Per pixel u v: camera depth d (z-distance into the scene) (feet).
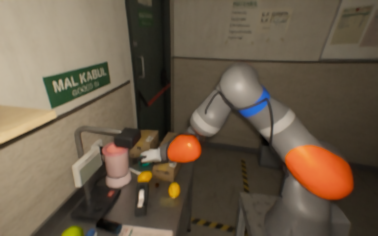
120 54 4.128
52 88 2.617
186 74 8.439
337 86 7.618
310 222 2.658
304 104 8.047
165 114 8.482
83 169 2.861
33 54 2.405
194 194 6.965
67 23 2.817
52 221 2.902
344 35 6.977
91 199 3.269
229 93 2.210
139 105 5.424
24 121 1.389
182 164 4.189
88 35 3.202
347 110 7.879
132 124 4.982
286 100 8.105
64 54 2.794
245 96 2.162
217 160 8.700
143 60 5.386
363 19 6.767
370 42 6.955
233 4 7.185
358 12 6.721
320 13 6.898
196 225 5.970
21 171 2.432
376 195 7.535
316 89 7.767
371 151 8.318
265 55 7.610
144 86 6.058
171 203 3.306
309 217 2.648
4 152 2.240
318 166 2.257
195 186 7.293
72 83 2.913
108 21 3.670
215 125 2.609
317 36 7.136
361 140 8.219
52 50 2.623
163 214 3.128
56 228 2.976
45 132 2.636
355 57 7.161
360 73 7.360
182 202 3.328
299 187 2.790
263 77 7.919
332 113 8.005
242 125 8.864
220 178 7.708
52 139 2.746
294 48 7.371
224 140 9.327
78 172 2.779
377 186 7.931
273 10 7.055
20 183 2.446
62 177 3.003
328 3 6.781
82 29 3.077
